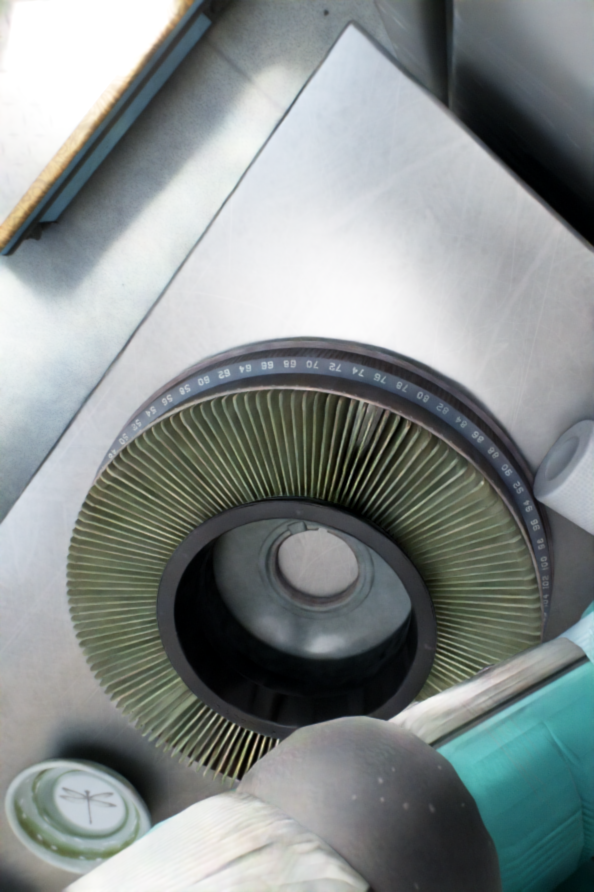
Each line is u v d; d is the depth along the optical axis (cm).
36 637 42.7
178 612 33.4
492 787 5.4
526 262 31.3
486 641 33.1
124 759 45.6
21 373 134.8
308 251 32.3
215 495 32.0
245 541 37.5
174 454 30.7
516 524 31.0
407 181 30.7
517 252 31.2
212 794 45.8
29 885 51.2
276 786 5.1
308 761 5.1
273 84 111.1
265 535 37.3
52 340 131.5
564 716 6.1
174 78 112.5
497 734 5.8
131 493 31.7
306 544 38.1
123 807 45.9
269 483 31.9
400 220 31.3
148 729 36.6
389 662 35.3
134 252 123.5
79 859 46.9
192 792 45.9
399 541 32.0
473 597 32.4
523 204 30.5
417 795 5.0
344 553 38.0
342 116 30.1
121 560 33.4
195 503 32.2
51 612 41.8
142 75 100.1
